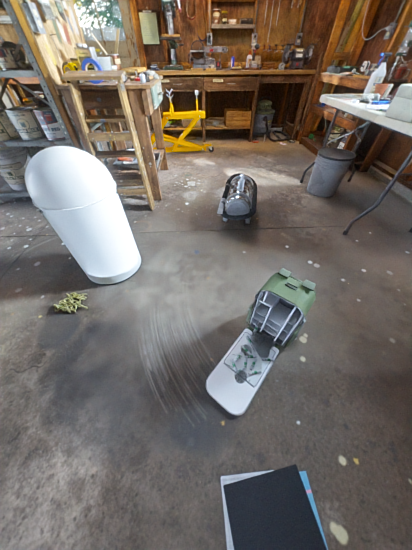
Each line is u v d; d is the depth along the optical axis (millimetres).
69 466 693
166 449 722
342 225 1658
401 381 869
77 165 812
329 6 2687
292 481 665
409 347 969
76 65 1428
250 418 782
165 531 598
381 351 957
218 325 1050
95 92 1447
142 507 630
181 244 1497
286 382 868
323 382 867
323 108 2562
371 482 665
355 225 1657
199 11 2665
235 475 675
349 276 1278
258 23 2766
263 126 3232
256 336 981
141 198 1975
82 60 1369
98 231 967
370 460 701
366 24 2269
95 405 812
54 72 1304
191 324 1054
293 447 725
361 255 1411
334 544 581
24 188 1876
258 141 3193
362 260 1377
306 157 2741
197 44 2570
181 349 965
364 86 1906
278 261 1372
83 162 830
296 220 1709
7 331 1030
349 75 2173
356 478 671
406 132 1041
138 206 1871
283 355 945
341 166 1742
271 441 736
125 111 1320
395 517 615
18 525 606
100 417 785
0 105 1951
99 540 587
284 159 2692
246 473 680
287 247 1471
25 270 1320
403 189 1990
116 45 1712
